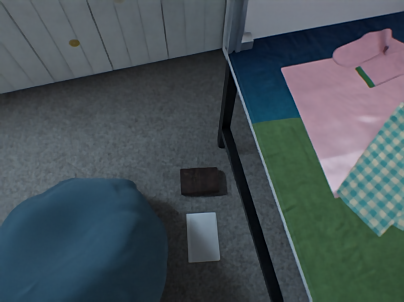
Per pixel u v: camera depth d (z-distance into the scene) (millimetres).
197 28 1635
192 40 1703
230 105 1246
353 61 966
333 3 951
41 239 1053
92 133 1649
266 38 1009
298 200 792
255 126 878
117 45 1597
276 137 864
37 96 1742
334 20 1020
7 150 1608
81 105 1719
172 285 1352
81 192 1196
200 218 1461
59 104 1721
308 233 759
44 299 860
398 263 732
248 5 880
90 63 1659
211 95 1749
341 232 760
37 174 1556
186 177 1512
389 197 794
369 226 765
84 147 1616
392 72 945
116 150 1610
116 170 1566
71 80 1787
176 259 1396
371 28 1028
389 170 822
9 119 1682
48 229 1092
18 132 1650
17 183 1536
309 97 916
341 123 881
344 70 957
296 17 967
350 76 947
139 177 1551
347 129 874
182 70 1818
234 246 1419
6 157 1592
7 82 1627
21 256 970
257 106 904
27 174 1555
